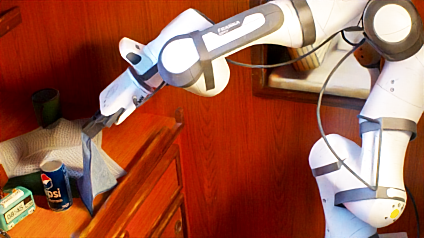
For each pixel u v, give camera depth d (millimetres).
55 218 1463
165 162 1722
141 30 1707
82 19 1756
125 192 1508
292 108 1666
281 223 1878
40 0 1774
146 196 1622
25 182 1587
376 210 1182
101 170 1491
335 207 1323
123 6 1688
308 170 1748
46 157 1646
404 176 1649
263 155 1775
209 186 1902
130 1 1673
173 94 1777
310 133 1685
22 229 1432
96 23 1747
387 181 1191
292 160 1750
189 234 2030
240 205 1897
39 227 1437
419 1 1402
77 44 1807
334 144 1310
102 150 1684
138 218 1610
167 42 1239
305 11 1195
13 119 1860
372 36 1140
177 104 1790
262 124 1724
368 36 1162
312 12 1201
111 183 1524
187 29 1314
